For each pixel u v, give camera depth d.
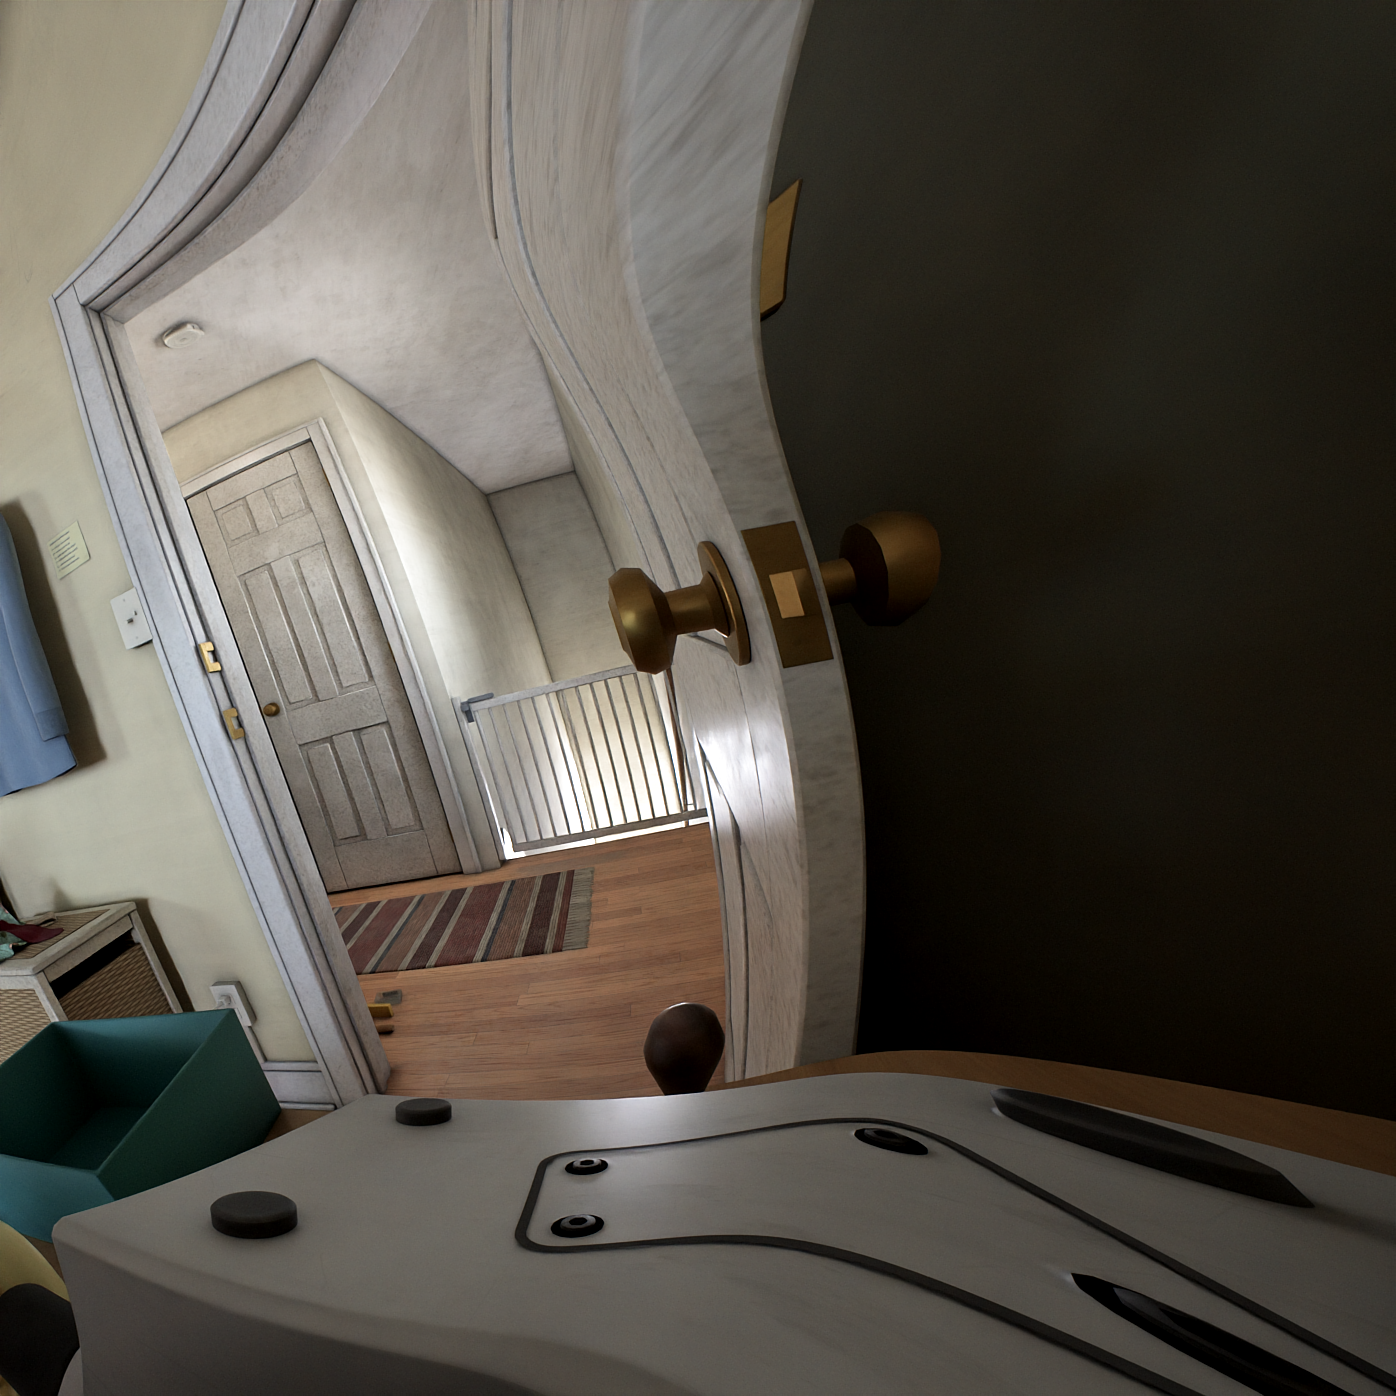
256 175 0.847
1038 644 0.288
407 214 1.376
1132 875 0.281
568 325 0.348
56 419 1.150
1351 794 0.234
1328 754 0.234
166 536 1.170
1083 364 0.269
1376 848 0.235
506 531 5.751
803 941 0.222
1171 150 0.260
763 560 0.183
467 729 2.582
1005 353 0.292
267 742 1.343
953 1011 0.416
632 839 2.495
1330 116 0.236
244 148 0.814
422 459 3.466
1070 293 0.275
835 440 0.401
